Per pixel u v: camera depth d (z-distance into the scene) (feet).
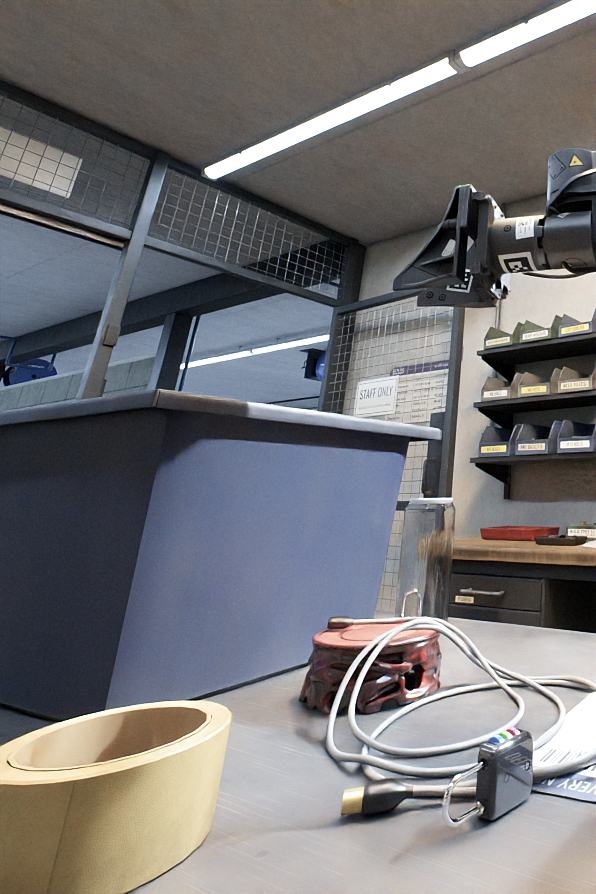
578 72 6.619
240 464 1.686
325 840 0.906
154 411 1.550
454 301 1.966
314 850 0.881
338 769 1.141
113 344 7.024
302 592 1.833
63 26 5.866
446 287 1.989
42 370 16.682
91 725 0.994
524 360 8.120
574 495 7.393
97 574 1.459
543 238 1.791
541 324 8.498
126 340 17.502
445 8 5.720
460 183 8.947
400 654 1.525
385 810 0.973
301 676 1.735
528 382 7.460
